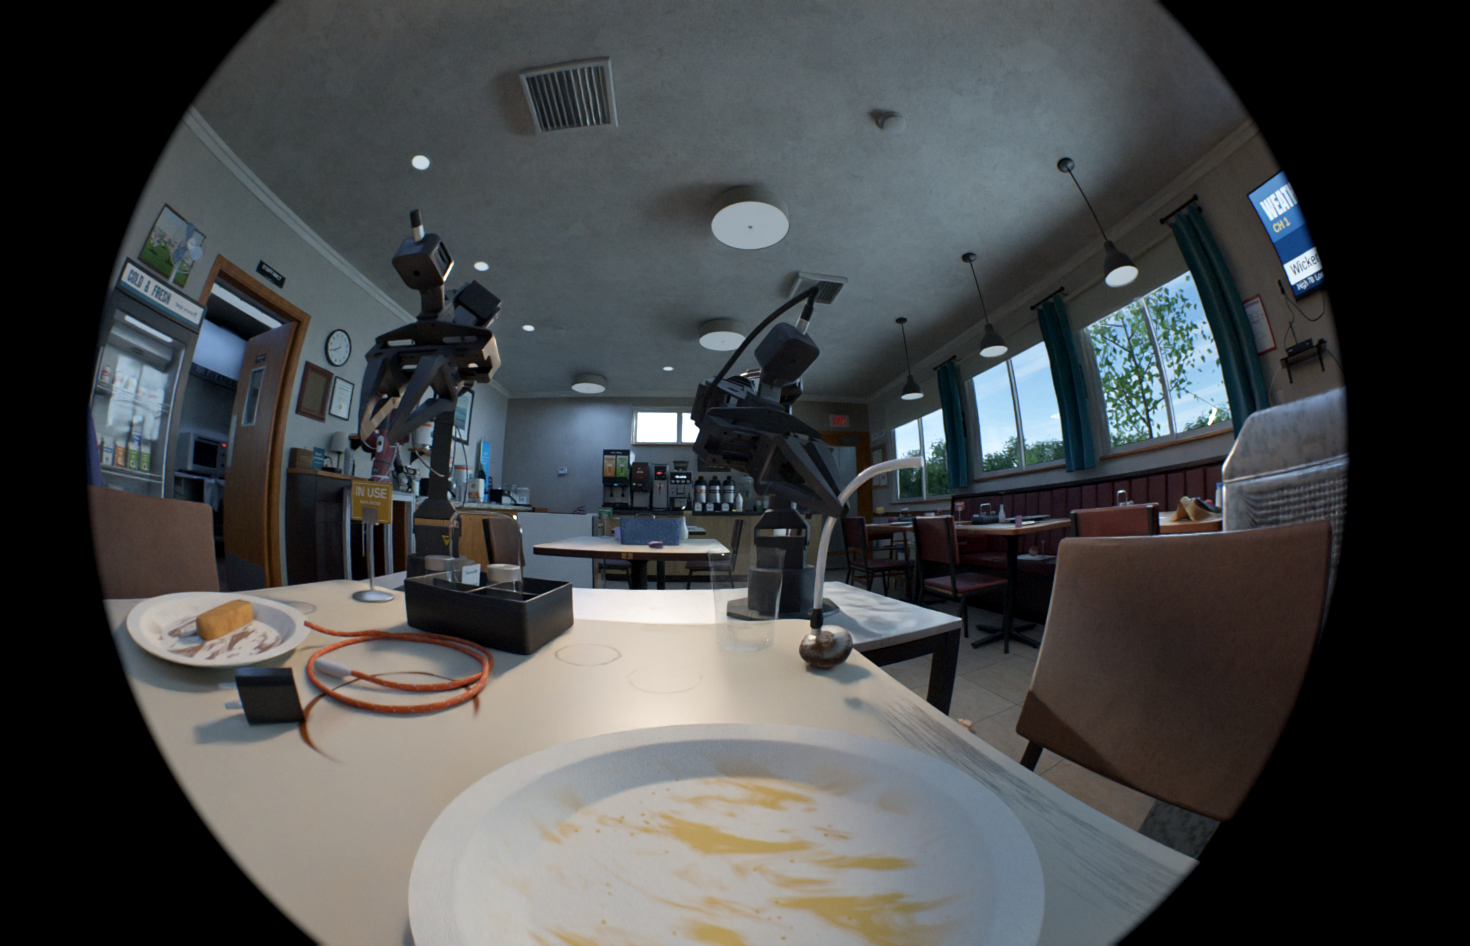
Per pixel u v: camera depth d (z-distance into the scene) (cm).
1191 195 62.8
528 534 255.9
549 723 20.1
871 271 267.9
